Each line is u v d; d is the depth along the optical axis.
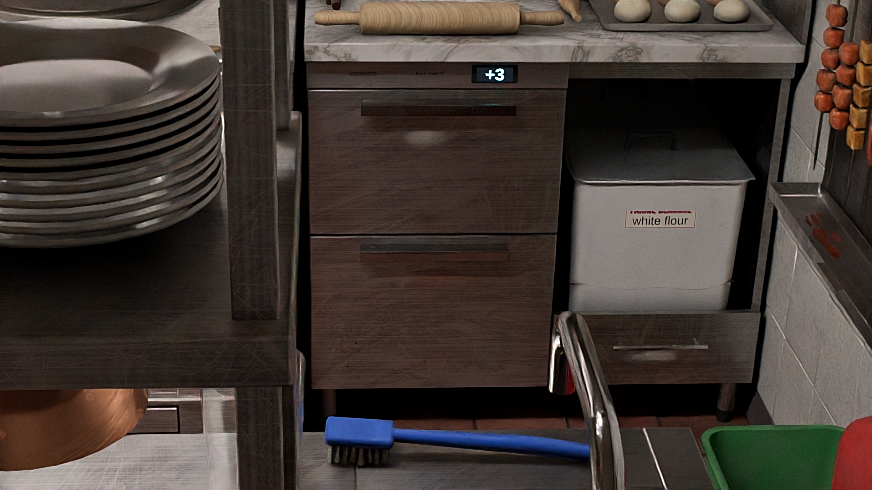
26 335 0.764
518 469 1.514
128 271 0.834
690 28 2.897
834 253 2.556
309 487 1.477
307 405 3.321
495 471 1.510
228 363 0.775
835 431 2.494
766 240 3.080
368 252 2.973
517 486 1.487
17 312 0.787
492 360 3.137
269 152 0.744
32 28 0.944
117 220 0.831
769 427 2.496
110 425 0.945
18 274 0.827
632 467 1.522
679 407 3.349
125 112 0.807
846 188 2.546
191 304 0.800
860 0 2.584
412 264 3.028
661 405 3.358
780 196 2.711
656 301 3.143
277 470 0.826
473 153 2.931
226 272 0.835
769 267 3.132
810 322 2.867
